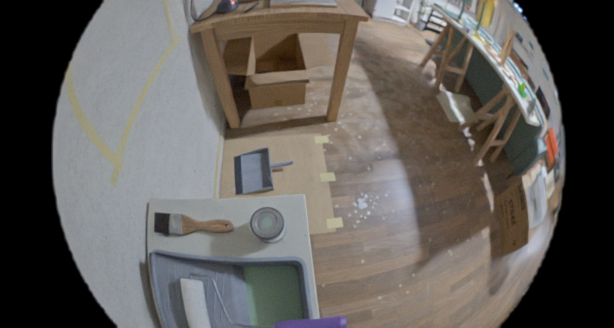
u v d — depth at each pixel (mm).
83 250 99
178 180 656
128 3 188
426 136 1369
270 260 337
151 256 303
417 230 1031
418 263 932
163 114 559
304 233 427
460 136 1404
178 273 314
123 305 151
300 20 758
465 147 1351
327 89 1528
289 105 1427
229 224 412
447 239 994
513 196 884
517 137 1013
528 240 540
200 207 438
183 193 685
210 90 1039
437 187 1169
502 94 843
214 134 1116
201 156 907
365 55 1822
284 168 1188
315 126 1347
